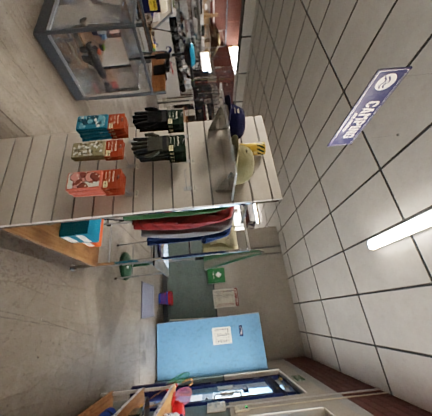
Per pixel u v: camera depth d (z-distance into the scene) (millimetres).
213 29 13701
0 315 1357
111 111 3498
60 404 1785
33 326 1595
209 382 4364
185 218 1474
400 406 2427
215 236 1861
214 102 13145
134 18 1929
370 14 2496
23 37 1771
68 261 2064
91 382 2243
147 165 1270
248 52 7635
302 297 5146
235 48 15216
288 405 2752
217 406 2837
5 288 1407
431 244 2066
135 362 3480
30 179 1249
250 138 1330
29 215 1164
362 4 2594
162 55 2453
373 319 2915
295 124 4639
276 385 3788
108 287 2814
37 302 1652
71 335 2004
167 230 1681
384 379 2823
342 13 2938
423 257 2155
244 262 6189
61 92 2213
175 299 5853
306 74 4003
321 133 3706
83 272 2291
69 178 1048
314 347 4768
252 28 6998
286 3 4513
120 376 2908
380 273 2719
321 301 4255
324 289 4106
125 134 1217
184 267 6169
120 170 1074
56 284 1874
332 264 3759
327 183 3673
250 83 7873
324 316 4204
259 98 6978
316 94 3742
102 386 2443
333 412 2455
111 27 1894
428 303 2150
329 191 3637
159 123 1185
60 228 1633
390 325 2642
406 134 2207
